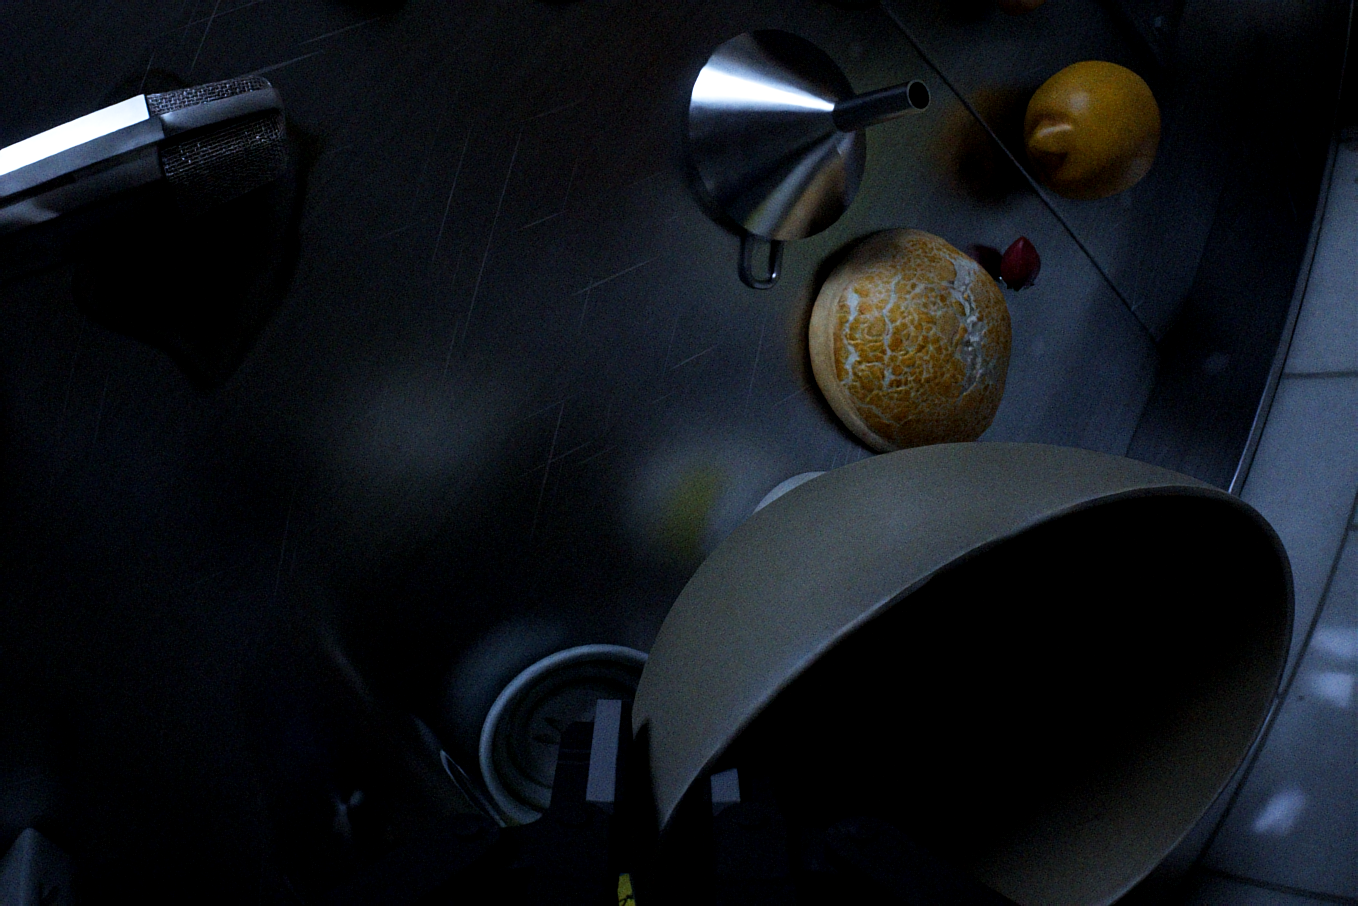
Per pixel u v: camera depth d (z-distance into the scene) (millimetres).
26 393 275
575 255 397
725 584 199
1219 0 696
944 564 161
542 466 377
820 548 185
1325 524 423
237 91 301
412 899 111
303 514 324
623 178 413
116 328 297
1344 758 309
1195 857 328
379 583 335
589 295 398
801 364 446
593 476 387
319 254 344
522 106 394
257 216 333
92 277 296
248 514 313
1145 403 579
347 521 333
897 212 487
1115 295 573
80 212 261
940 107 512
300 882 285
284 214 338
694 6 442
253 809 285
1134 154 491
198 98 293
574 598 374
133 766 263
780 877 123
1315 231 565
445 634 344
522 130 393
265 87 306
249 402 321
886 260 448
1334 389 480
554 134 400
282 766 297
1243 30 712
